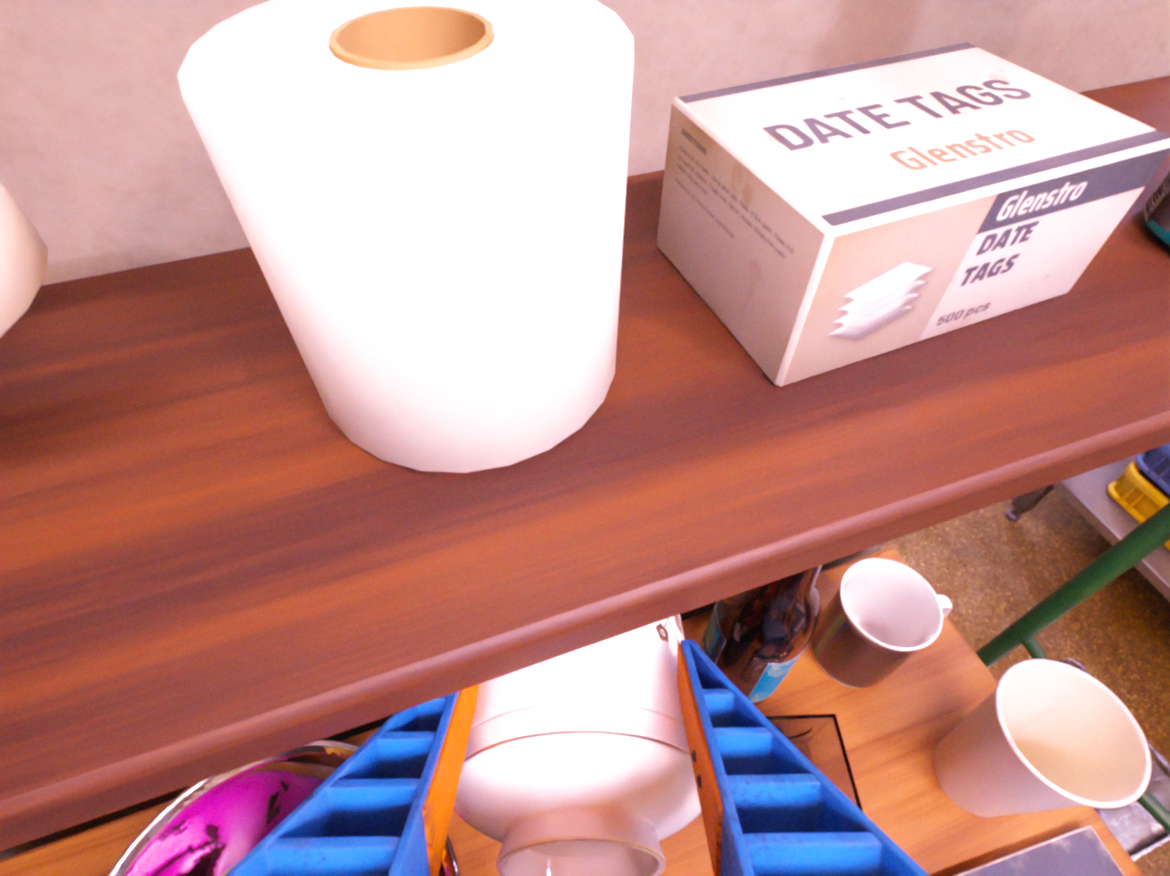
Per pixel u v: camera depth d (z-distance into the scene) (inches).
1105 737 17.00
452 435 5.69
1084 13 10.74
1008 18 10.31
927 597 20.15
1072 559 59.99
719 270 7.28
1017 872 18.16
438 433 5.68
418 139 3.70
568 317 5.25
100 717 4.77
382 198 3.92
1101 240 7.29
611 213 5.03
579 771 6.67
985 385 6.94
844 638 20.27
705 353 7.29
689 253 7.82
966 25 10.14
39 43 6.60
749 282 6.78
